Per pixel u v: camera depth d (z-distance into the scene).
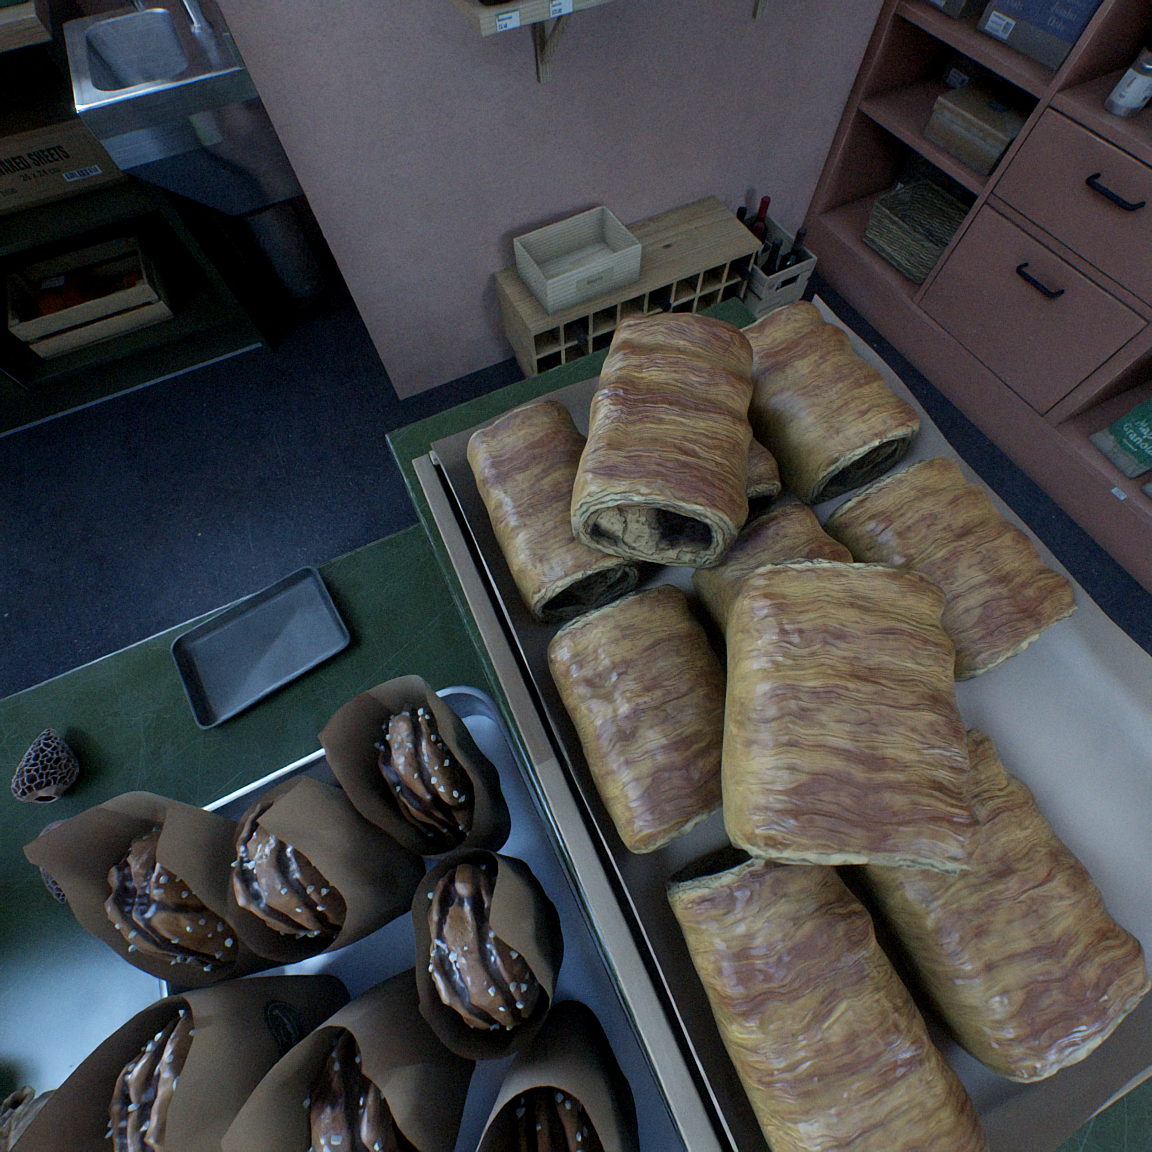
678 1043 0.221
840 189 1.835
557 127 1.312
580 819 0.240
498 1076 0.351
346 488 1.653
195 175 1.117
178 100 1.005
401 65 1.085
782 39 1.379
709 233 1.593
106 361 1.700
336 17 0.987
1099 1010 0.176
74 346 1.683
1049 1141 0.174
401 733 0.297
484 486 0.271
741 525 0.211
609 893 0.228
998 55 1.258
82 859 0.284
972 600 0.239
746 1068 0.177
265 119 1.083
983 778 0.208
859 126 1.655
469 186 1.334
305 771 0.379
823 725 0.167
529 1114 0.244
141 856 0.284
